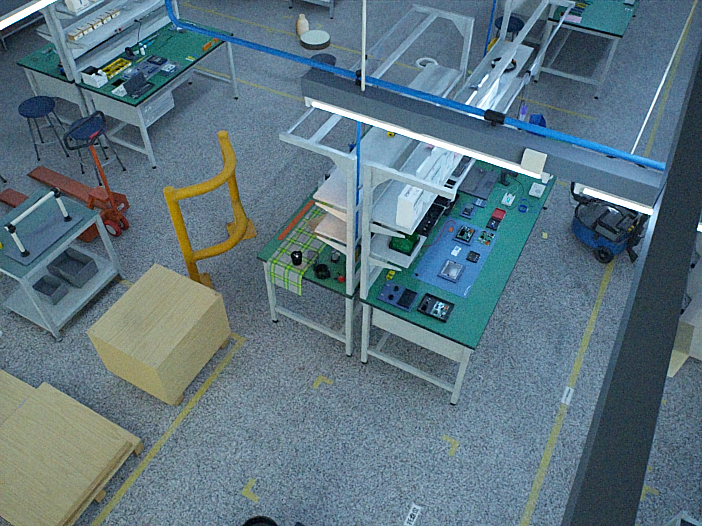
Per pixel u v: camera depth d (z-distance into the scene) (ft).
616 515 3.404
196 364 13.976
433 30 25.947
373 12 27.059
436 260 13.424
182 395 13.912
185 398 14.024
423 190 10.712
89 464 12.571
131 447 12.830
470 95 13.774
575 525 3.368
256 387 14.226
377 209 11.206
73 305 15.274
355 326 15.421
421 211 11.147
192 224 17.902
